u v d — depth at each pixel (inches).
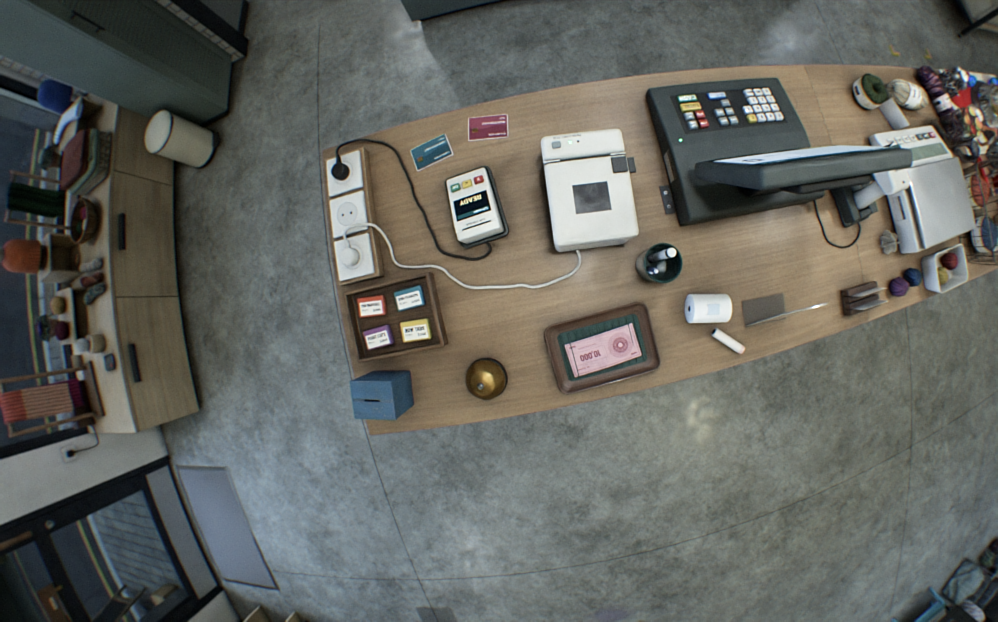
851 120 28.92
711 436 62.83
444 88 64.94
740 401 63.06
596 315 27.63
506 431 62.81
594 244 25.50
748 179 17.35
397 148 28.66
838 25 66.00
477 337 28.16
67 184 38.03
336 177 26.30
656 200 28.55
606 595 61.54
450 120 28.75
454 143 28.68
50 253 36.34
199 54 52.69
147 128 49.74
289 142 64.59
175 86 48.07
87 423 40.75
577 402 28.00
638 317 27.99
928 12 66.71
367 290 27.56
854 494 62.25
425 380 28.02
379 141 28.43
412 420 27.90
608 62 65.19
